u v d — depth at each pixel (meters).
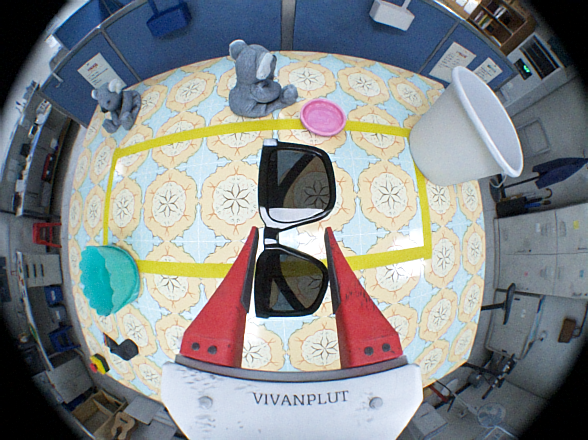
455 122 0.269
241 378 0.060
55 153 0.979
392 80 0.526
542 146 0.698
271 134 0.457
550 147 0.575
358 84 0.506
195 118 0.450
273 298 0.135
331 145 0.465
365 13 0.415
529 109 0.722
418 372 0.052
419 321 0.421
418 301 0.429
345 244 0.435
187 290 0.391
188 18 0.333
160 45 0.423
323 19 0.471
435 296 0.434
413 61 0.639
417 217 0.459
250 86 0.366
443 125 0.309
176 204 0.416
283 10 0.419
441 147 0.344
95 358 0.259
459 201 0.481
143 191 0.412
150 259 0.391
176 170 0.427
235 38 0.531
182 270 0.397
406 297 0.428
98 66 0.312
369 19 0.444
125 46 0.321
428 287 0.436
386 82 0.521
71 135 1.194
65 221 1.063
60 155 1.135
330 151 0.462
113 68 0.388
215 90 0.467
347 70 0.512
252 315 0.397
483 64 0.445
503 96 0.948
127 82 0.526
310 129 0.436
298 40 0.590
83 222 0.373
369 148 0.473
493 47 0.293
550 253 0.571
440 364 0.402
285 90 0.412
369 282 0.427
